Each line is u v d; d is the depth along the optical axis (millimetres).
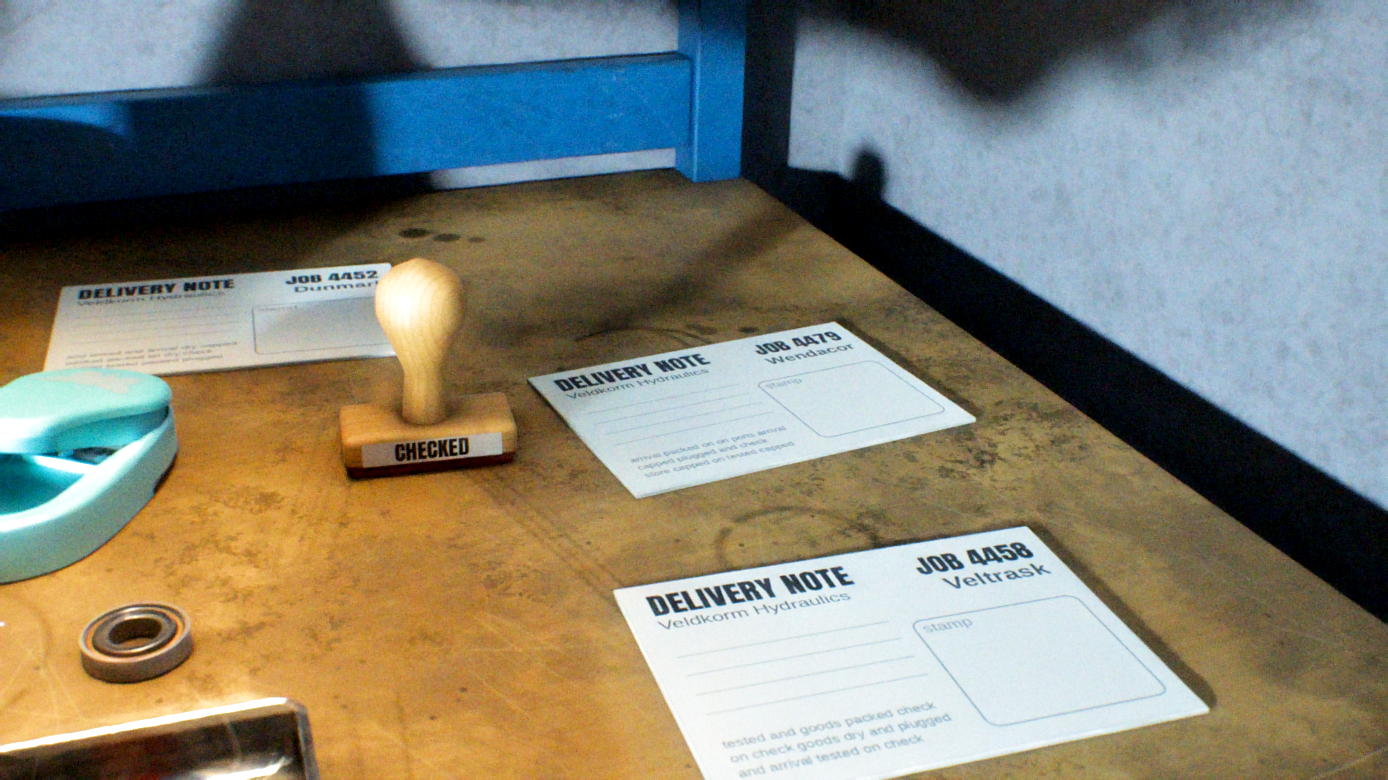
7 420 471
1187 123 647
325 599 468
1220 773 407
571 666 441
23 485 505
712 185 851
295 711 385
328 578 479
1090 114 706
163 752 383
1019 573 490
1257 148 611
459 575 483
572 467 550
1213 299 648
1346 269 578
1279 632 468
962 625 462
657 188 843
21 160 710
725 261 743
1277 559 506
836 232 958
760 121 905
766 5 875
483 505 523
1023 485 547
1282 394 619
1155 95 663
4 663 434
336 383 607
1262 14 598
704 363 629
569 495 531
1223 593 487
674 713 420
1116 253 704
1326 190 581
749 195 837
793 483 544
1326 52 571
